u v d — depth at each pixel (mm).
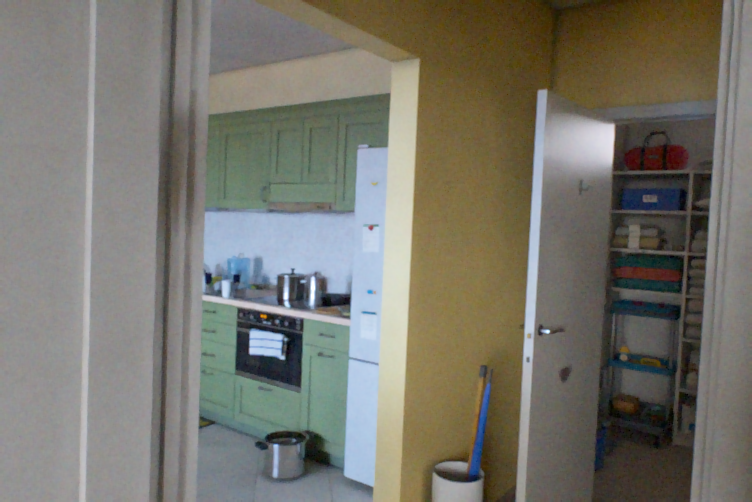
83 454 817
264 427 3679
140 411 882
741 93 432
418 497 2277
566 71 3131
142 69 852
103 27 799
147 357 887
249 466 3371
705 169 3869
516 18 2758
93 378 817
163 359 960
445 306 2363
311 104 3760
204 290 4154
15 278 737
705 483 457
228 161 4253
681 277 4066
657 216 4425
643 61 2903
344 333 3285
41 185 757
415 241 2149
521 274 2995
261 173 4047
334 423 3345
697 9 2761
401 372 2154
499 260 2764
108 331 832
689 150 4294
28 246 748
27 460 763
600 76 3026
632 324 4536
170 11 934
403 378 2149
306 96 4256
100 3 794
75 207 796
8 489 745
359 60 3963
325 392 3384
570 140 2582
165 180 945
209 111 4916
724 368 440
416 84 2106
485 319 2677
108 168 817
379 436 2216
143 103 856
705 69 2743
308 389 3452
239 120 4193
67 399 802
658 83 2864
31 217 749
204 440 3734
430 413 2315
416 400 2222
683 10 2796
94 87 794
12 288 735
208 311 3936
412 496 2240
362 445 3124
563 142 2528
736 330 434
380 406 2212
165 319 956
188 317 997
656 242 4068
